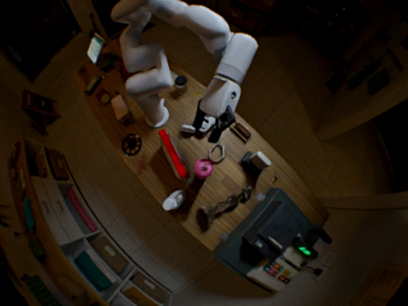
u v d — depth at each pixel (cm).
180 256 136.0
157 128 72.8
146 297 86.0
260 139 74.9
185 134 72.9
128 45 38.3
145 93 47.2
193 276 130.0
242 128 69.3
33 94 106.6
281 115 184.4
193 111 76.2
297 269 45.5
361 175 173.6
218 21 25.2
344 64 183.7
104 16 156.4
